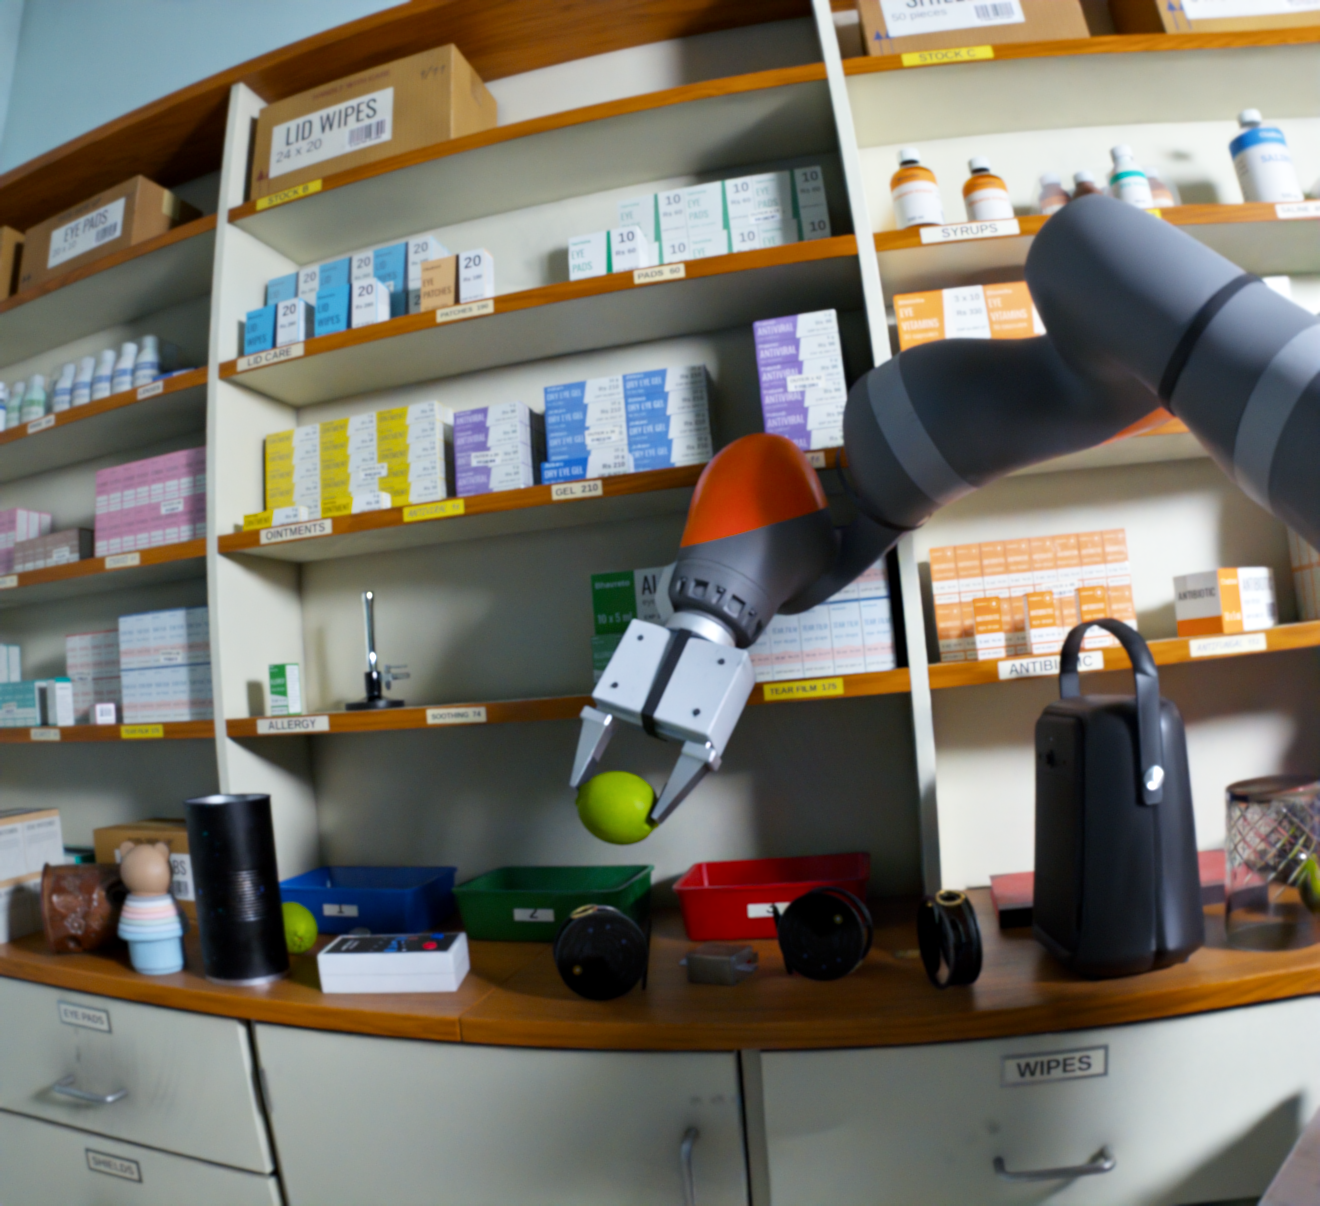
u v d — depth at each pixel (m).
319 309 1.214
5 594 1.386
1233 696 1.082
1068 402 0.739
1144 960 0.716
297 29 1.529
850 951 0.846
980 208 1.064
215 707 1.180
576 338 1.254
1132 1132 0.690
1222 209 0.935
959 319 1.094
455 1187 0.825
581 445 1.202
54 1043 0.956
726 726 0.831
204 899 0.927
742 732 1.222
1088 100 1.097
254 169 1.260
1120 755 0.735
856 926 0.845
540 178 1.263
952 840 1.152
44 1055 0.959
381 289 1.219
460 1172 0.825
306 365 1.234
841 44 1.256
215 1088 0.895
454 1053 0.834
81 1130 0.953
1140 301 0.592
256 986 0.917
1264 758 1.065
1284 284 1.002
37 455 1.438
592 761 0.835
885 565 1.016
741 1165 0.766
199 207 1.501
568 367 1.312
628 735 1.256
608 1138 0.795
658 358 1.283
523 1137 0.813
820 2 1.060
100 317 1.476
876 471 0.793
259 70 1.244
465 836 1.299
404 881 1.271
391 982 0.903
